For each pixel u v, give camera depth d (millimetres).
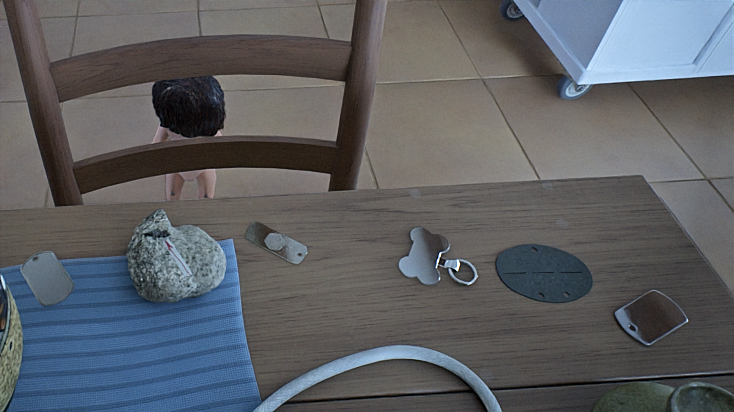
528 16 1751
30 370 422
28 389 413
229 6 2053
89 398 408
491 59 1830
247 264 480
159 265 436
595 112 1661
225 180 1514
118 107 1709
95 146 1604
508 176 1507
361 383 413
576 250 484
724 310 445
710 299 452
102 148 1599
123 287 466
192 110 1133
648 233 494
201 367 422
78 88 676
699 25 1463
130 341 436
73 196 749
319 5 2052
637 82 1745
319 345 432
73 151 1593
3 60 1868
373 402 404
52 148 692
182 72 692
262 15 2013
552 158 1546
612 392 368
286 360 425
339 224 505
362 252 486
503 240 492
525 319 443
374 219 508
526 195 523
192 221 510
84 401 407
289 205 520
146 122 1664
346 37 1919
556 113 1661
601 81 1550
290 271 475
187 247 442
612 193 523
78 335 440
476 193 526
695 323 439
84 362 426
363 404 403
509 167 1527
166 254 440
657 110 1663
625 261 476
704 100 1688
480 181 1497
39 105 657
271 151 761
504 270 471
